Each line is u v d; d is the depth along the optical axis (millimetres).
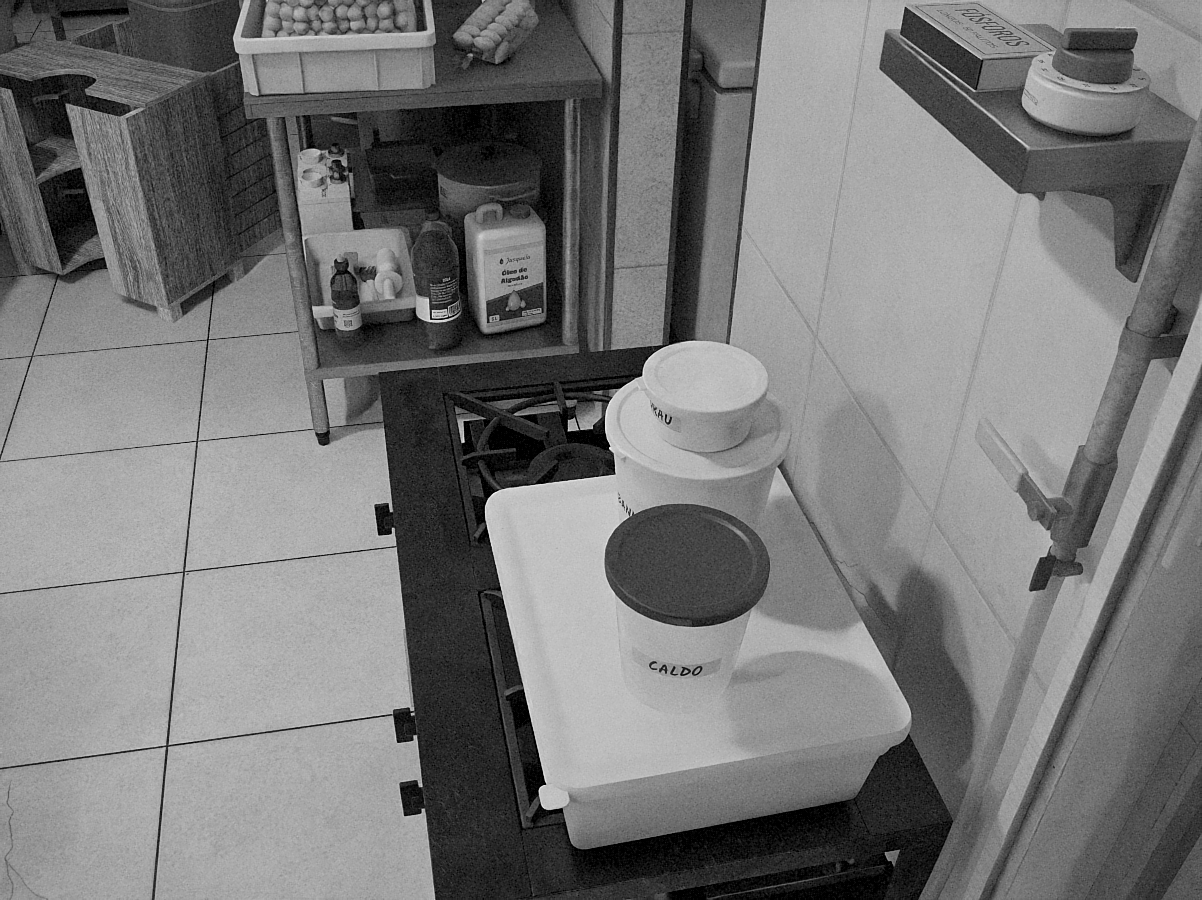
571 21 2626
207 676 2165
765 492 1032
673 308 2960
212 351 3031
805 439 1440
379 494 2591
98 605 2302
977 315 992
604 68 2340
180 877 1835
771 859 999
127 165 2861
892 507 1208
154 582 2357
